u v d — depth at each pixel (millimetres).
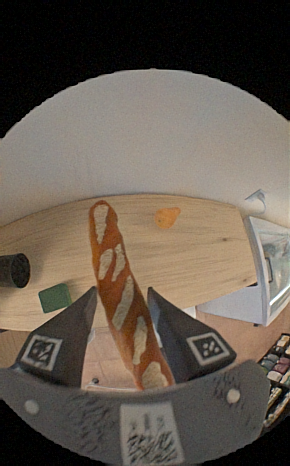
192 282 415
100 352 1051
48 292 273
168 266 402
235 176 338
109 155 228
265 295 537
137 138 193
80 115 87
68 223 341
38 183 212
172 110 117
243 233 528
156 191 427
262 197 406
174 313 84
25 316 260
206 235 458
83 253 343
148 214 411
